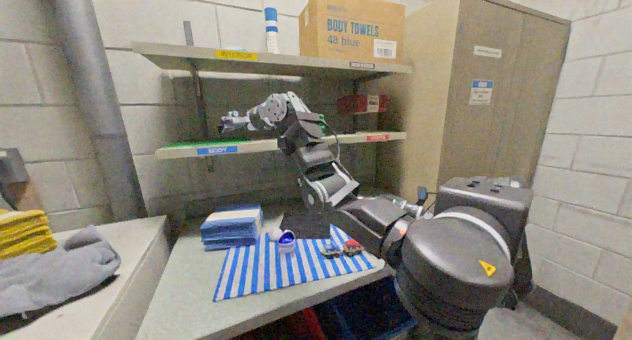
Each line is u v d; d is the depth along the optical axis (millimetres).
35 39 703
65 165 804
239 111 999
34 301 412
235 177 1062
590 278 1202
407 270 246
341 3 801
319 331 867
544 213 1347
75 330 391
